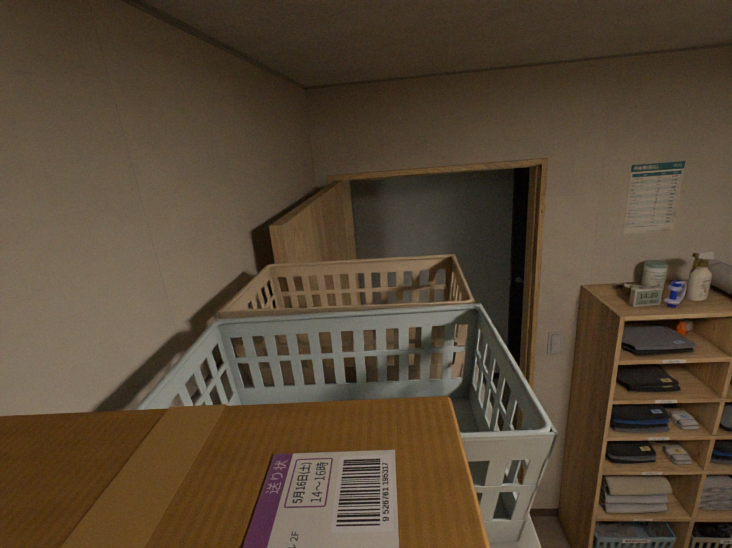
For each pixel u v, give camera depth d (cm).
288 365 73.8
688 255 176.9
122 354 52.0
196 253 72.1
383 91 164.2
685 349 160.0
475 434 33.2
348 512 20.4
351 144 172.1
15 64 39.4
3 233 37.3
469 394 60.2
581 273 183.3
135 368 54.4
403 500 20.9
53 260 42.5
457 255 328.6
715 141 161.0
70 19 46.5
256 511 20.9
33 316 39.9
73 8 47.1
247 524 20.3
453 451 23.7
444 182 310.0
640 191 169.4
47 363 41.2
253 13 68.8
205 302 74.4
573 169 168.6
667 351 160.3
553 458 219.0
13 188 38.5
